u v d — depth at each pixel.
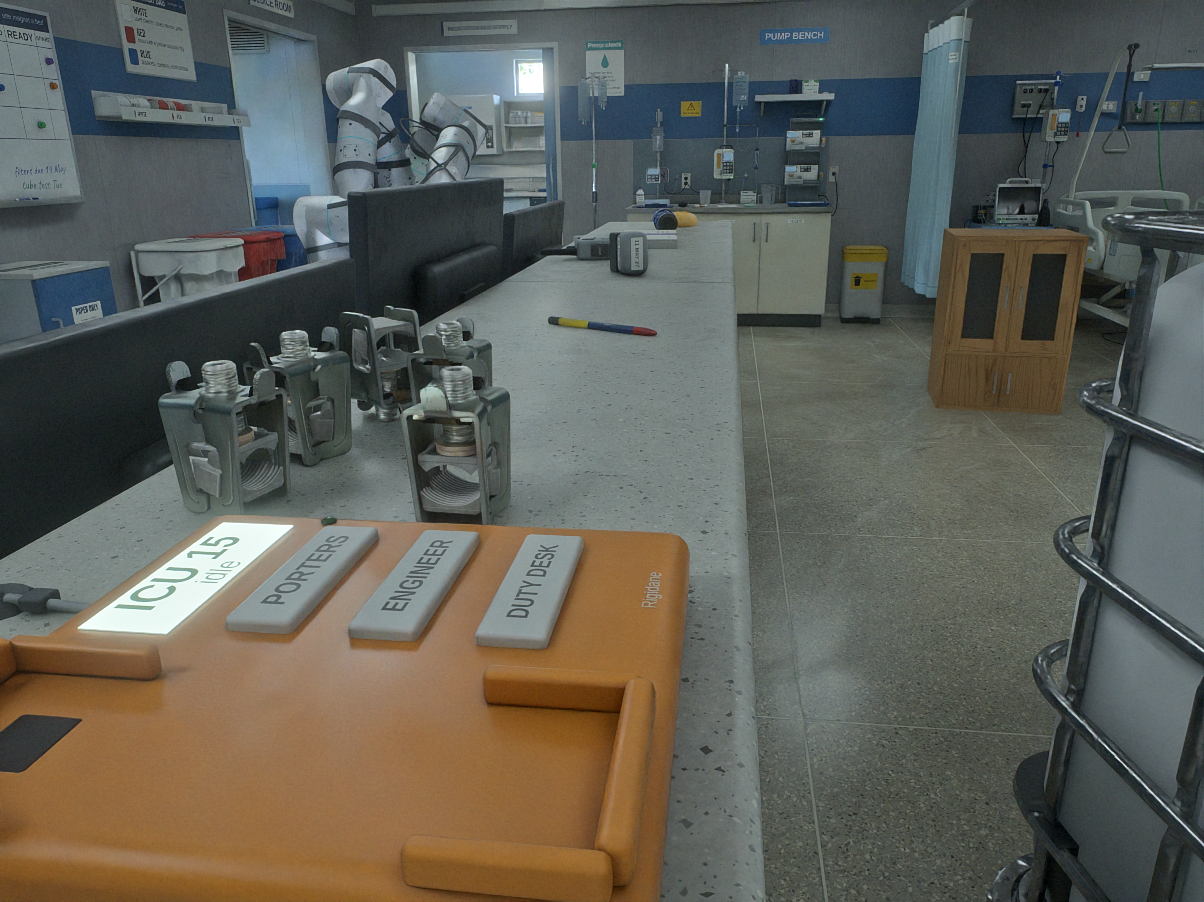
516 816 0.196
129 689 0.245
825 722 2.087
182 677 0.251
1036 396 4.497
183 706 0.237
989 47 6.563
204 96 5.072
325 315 0.856
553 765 0.212
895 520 3.229
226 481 0.433
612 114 7.068
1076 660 1.213
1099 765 1.204
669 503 0.452
